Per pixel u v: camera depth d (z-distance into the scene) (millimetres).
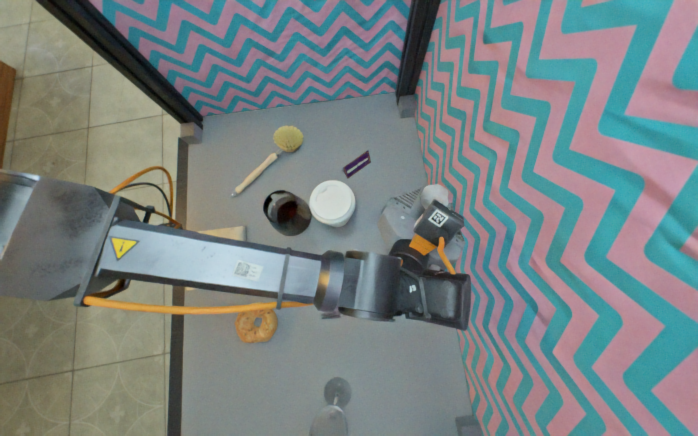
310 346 547
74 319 1313
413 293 251
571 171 215
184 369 544
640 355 179
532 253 277
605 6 173
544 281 264
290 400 526
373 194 618
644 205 165
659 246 159
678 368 157
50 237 169
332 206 484
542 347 279
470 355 486
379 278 219
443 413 513
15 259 164
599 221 196
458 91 401
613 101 175
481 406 464
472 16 335
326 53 537
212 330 560
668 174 150
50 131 1562
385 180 625
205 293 578
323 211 482
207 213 619
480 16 318
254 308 200
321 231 602
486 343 413
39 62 1680
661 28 145
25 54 1700
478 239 396
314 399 525
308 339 550
